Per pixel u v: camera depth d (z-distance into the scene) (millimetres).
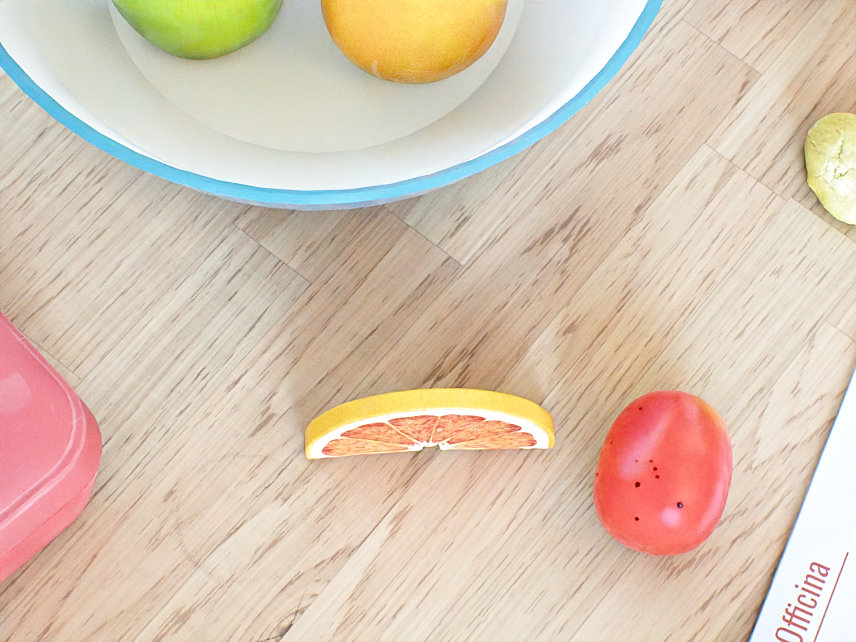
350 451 787
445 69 806
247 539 780
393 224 830
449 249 827
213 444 793
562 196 838
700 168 845
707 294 825
